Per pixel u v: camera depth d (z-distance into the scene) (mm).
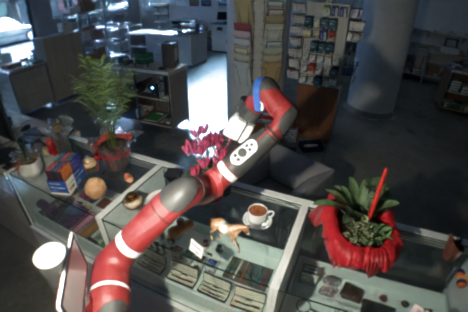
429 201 2964
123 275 880
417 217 2748
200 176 987
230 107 4421
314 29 3285
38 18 6808
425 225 2643
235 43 3707
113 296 794
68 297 635
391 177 3372
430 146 4086
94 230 1813
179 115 4252
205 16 9410
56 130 1632
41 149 1837
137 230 883
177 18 9845
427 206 2892
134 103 4795
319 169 2247
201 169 1432
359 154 3840
